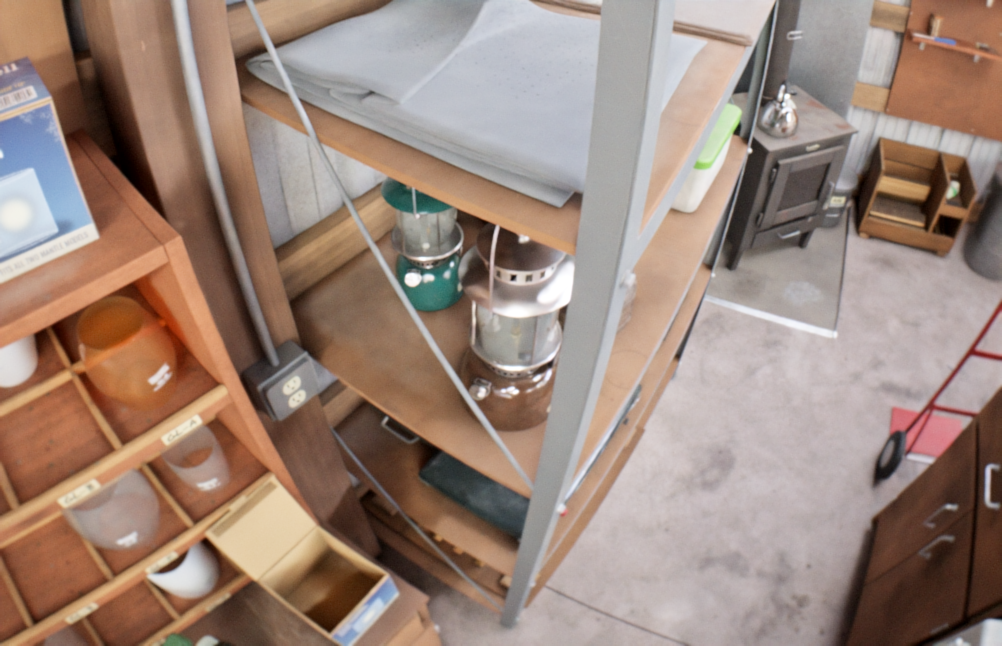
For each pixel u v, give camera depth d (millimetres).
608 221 381
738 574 977
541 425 694
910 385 1475
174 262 412
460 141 523
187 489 499
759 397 1649
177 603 434
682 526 1197
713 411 1632
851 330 1855
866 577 756
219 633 417
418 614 584
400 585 552
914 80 2417
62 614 258
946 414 1271
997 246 1827
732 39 821
